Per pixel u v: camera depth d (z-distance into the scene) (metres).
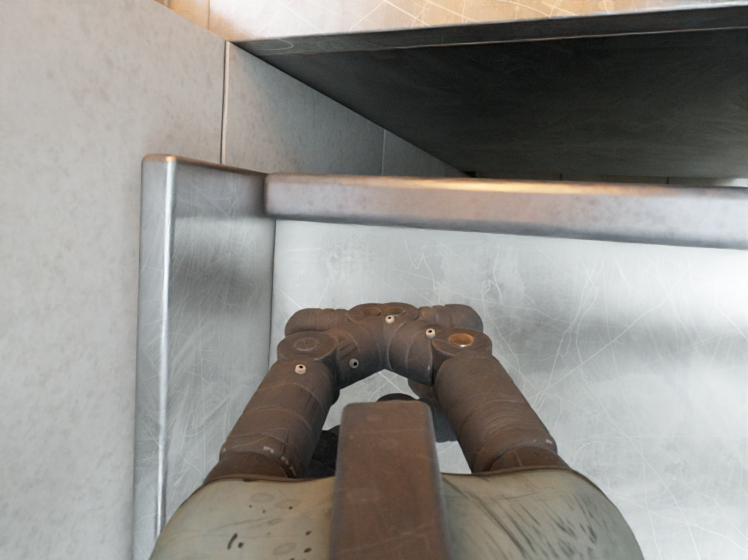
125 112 0.263
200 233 0.286
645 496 0.283
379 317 0.168
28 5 0.213
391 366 0.162
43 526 0.241
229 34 0.337
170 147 0.294
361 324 0.166
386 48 0.333
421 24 0.293
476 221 0.286
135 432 0.280
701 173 0.837
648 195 0.256
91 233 0.250
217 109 0.328
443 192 0.291
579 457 0.294
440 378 0.145
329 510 0.087
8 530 0.225
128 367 0.280
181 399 0.283
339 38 0.317
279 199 0.329
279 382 0.136
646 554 0.285
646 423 0.281
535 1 0.271
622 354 0.284
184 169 0.270
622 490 0.287
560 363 0.295
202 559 0.085
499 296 0.305
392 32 0.302
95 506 0.267
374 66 0.370
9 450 0.222
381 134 0.601
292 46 0.338
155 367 0.271
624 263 0.281
